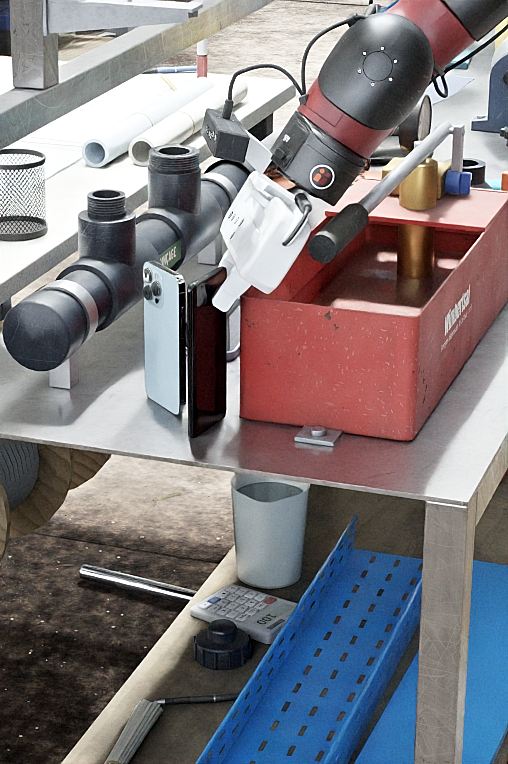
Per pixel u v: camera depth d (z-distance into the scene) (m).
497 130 3.012
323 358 1.871
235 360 2.081
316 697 2.558
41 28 2.089
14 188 2.379
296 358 1.881
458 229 2.090
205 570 3.547
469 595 1.818
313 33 8.155
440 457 1.844
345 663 2.642
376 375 1.859
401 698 2.534
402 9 1.931
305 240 1.771
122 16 2.058
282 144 1.820
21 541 3.652
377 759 2.398
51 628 3.339
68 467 2.924
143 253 2.101
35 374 2.037
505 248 2.205
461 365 2.050
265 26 8.286
